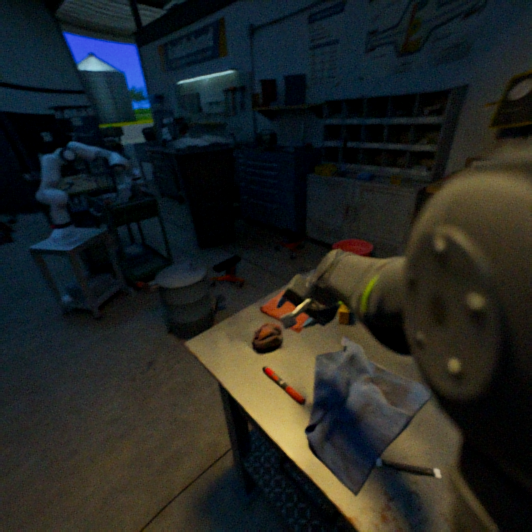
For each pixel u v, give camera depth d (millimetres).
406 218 2521
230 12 3795
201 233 3505
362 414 677
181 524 1244
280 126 3859
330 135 3165
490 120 2309
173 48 4968
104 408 1750
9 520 1373
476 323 87
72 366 2064
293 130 3725
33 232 4605
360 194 2760
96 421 1680
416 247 122
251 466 1128
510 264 77
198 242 3610
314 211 3257
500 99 2031
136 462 1468
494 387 84
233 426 1056
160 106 6030
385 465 575
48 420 1715
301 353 851
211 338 933
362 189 2724
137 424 1644
